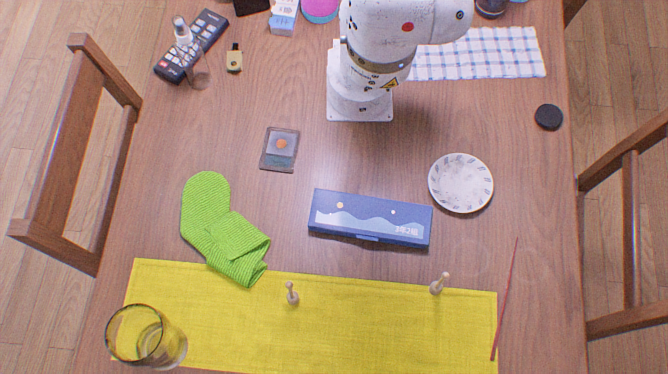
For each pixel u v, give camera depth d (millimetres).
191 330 969
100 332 969
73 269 1726
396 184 1075
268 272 1008
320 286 998
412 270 1011
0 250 1749
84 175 1847
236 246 1002
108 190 1146
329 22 1221
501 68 1172
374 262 1016
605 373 1611
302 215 1051
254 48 1195
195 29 1186
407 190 1070
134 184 1075
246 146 1106
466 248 1027
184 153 1100
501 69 1172
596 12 2103
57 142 980
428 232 1009
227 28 1215
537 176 1082
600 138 1901
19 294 1696
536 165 1091
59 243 979
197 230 1026
